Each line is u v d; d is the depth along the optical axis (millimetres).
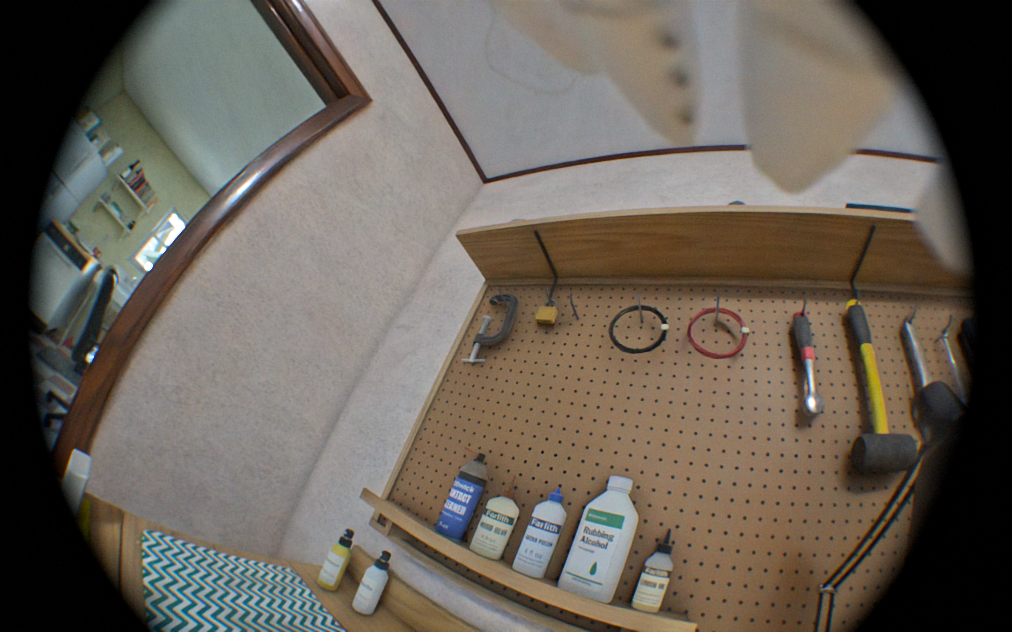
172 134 1826
